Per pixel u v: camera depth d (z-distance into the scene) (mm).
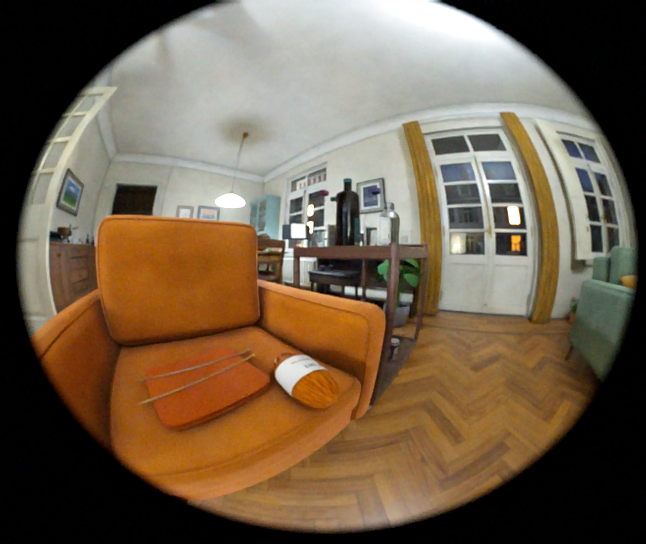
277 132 2167
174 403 122
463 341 944
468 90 733
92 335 101
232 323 467
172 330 320
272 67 807
